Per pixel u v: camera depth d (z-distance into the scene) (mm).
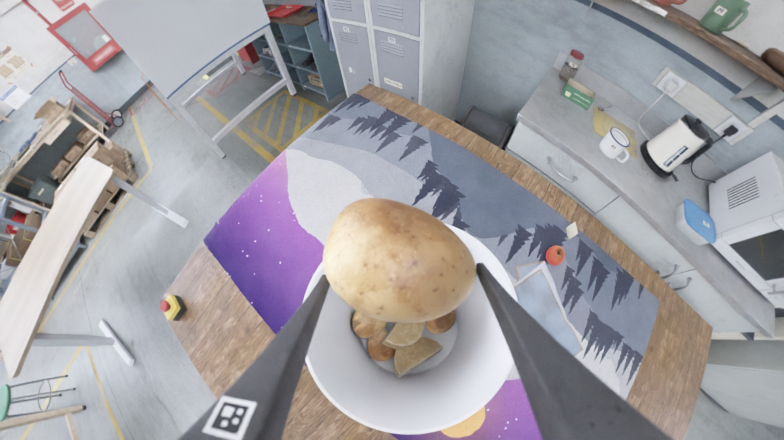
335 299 441
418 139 861
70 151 2014
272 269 718
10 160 1513
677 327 533
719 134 470
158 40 852
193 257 753
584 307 611
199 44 1070
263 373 68
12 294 657
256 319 667
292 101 2054
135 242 1638
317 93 2064
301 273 709
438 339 616
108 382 1157
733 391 654
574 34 681
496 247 703
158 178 1898
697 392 433
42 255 744
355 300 107
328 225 759
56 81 1619
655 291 594
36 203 1894
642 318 567
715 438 733
